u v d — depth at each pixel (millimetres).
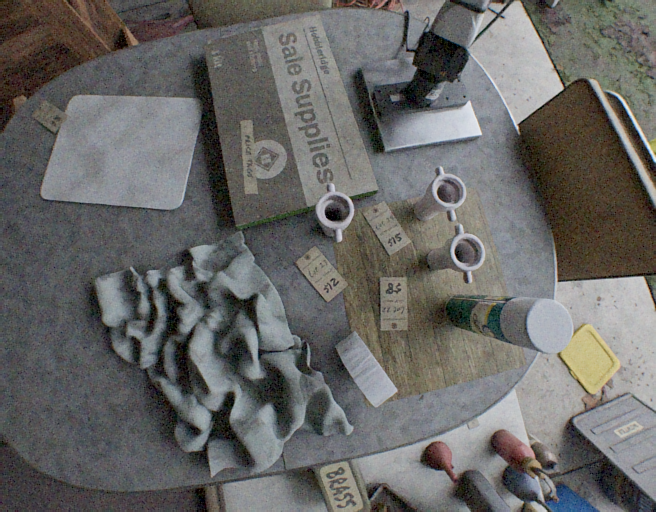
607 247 416
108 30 915
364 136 479
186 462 385
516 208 455
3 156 478
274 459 349
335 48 515
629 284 1177
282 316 415
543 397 1093
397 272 436
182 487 378
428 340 417
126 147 475
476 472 637
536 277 434
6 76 602
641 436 928
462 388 404
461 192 359
